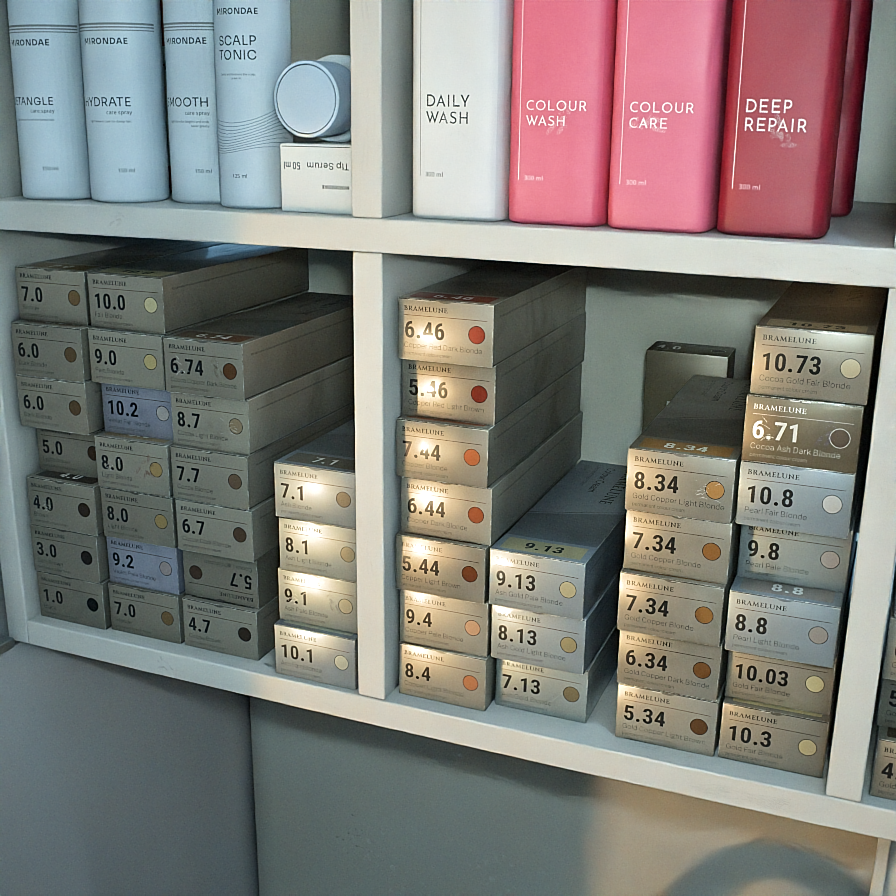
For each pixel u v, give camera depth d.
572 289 0.664
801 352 0.498
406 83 0.548
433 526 0.592
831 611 0.517
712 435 0.557
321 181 0.558
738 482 0.535
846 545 0.523
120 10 0.581
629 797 0.867
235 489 0.627
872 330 0.494
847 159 0.568
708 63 0.475
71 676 0.765
